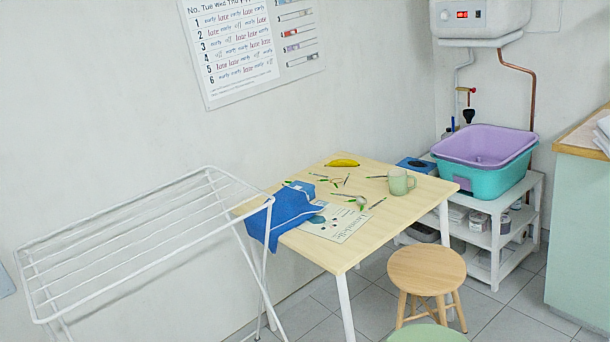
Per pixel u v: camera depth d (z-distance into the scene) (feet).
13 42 4.337
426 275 5.701
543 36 6.776
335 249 4.961
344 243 5.036
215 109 5.880
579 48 6.451
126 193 5.404
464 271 5.647
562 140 5.287
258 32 5.935
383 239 4.999
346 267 4.689
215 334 6.813
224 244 6.506
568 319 6.453
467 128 7.770
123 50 4.985
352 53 7.174
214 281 6.556
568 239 5.703
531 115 7.253
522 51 7.117
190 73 5.542
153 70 5.247
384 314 7.175
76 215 5.101
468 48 7.355
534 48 6.952
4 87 4.380
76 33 4.655
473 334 6.520
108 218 4.877
